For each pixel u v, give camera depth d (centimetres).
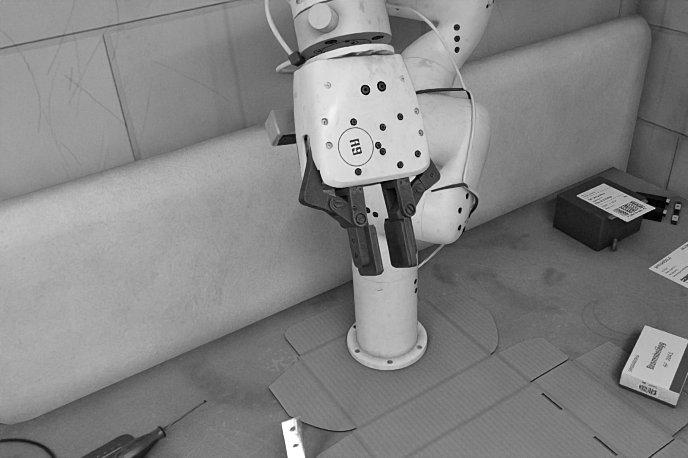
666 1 129.5
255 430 91.4
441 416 91.2
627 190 124.5
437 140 85.8
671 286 112.0
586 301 110.0
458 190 82.2
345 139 50.2
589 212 119.5
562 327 105.1
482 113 85.6
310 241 109.1
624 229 122.6
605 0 129.3
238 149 96.1
